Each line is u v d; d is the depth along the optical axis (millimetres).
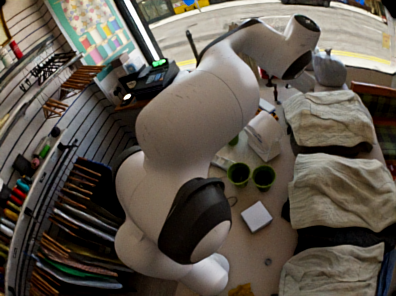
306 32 260
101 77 1436
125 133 1959
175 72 1459
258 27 307
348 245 421
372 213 429
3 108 693
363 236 415
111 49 1493
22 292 578
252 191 877
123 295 1173
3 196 622
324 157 656
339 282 343
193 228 170
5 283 384
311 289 404
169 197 188
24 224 835
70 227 1027
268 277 601
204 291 365
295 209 645
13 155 807
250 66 1364
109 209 1292
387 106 920
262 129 814
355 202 495
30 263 784
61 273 755
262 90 1324
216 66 210
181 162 191
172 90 192
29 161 882
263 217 728
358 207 478
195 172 203
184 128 177
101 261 1180
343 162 583
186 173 196
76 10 981
